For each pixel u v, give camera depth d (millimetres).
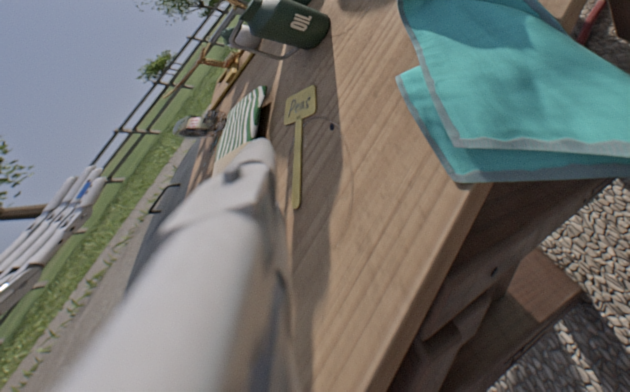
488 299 150
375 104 141
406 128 115
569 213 196
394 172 107
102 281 2342
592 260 372
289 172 165
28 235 176
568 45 77
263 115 260
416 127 112
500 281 231
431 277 78
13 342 4401
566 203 186
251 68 429
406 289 79
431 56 121
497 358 178
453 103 95
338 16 263
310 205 133
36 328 3437
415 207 92
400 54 150
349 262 99
